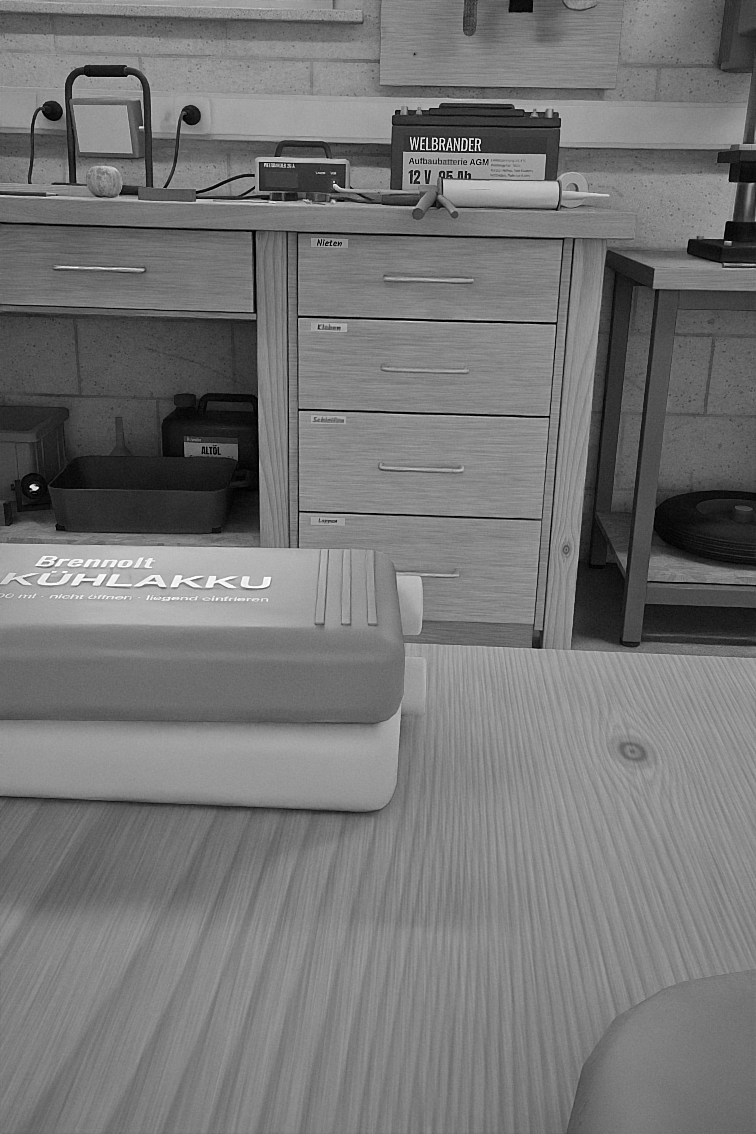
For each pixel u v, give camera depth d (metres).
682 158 2.603
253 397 2.672
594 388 2.787
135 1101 0.238
